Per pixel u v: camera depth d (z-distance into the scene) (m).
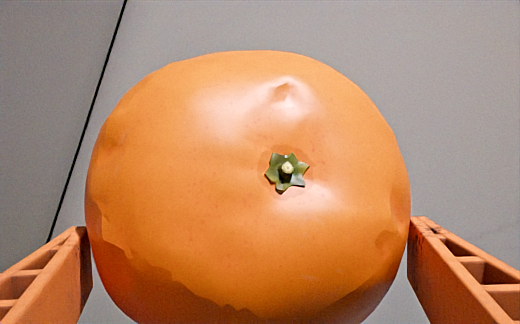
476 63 0.248
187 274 0.151
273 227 0.153
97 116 0.338
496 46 0.244
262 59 0.170
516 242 0.248
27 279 0.147
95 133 0.340
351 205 0.157
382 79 0.265
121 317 0.345
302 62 0.171
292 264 0.152
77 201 0.351
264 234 0.152
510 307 0.133
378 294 0.163
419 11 0.255
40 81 0.305
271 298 0.153
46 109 0.316
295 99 0.163
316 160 0.159
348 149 0.161
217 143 0.155
